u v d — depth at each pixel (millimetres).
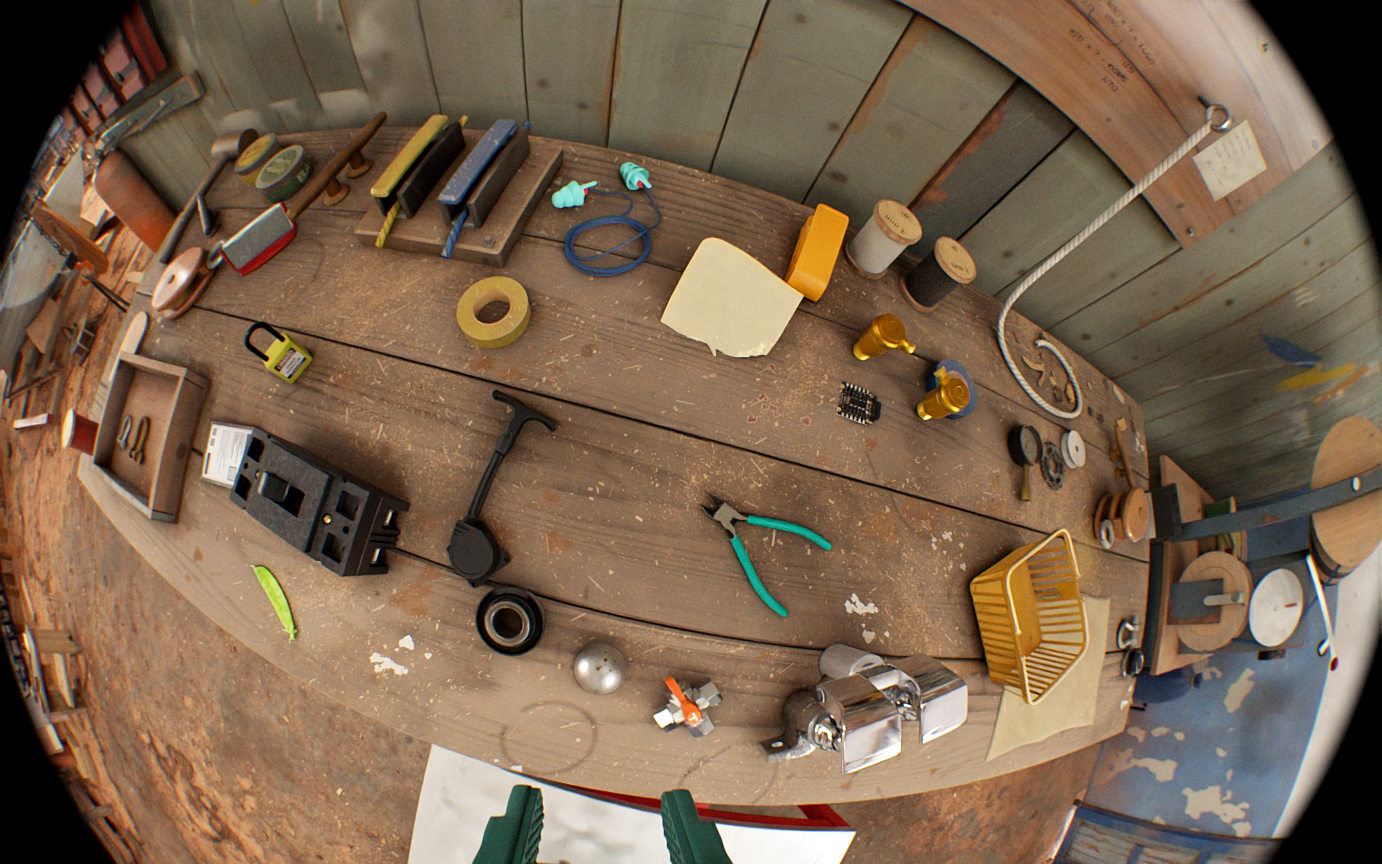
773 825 430
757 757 345
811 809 514
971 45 251
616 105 448
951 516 443
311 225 378
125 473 233
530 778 390
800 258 433
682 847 97
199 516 275
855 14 270
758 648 371
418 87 406
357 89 384
